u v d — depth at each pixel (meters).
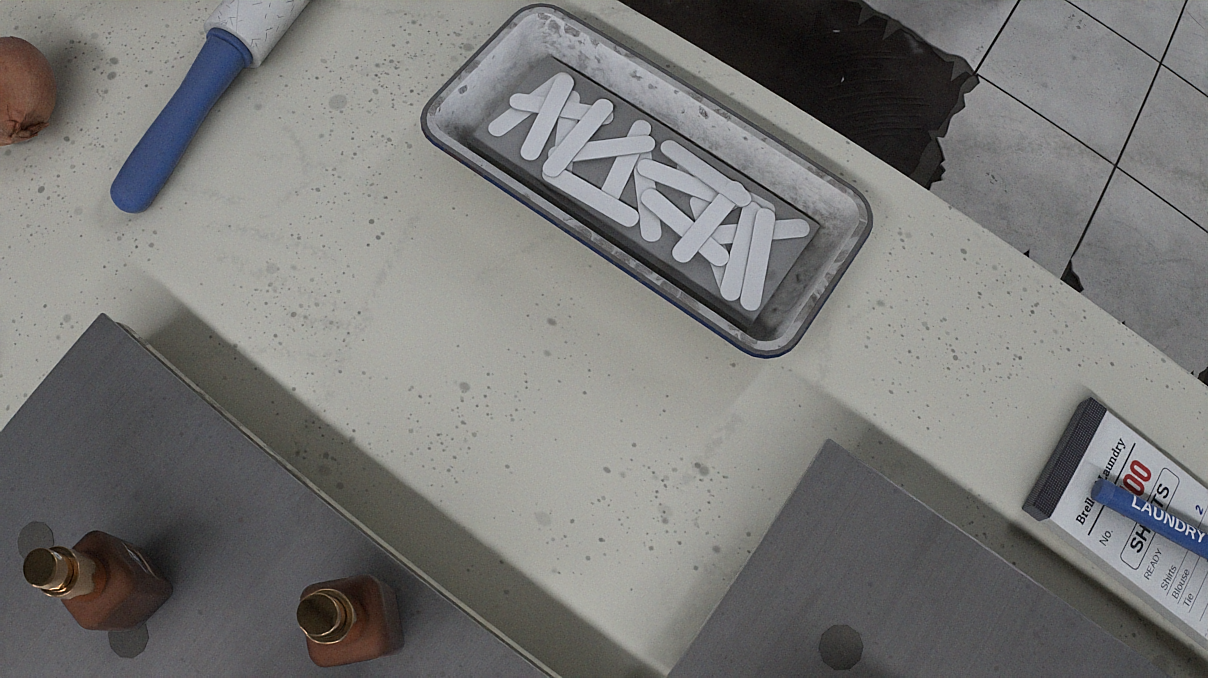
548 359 0.510
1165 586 0.457
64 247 0.528
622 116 0.552
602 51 0.549
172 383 0.448
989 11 1.742
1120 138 1.645
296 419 0.494
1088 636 0.413
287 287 0.522
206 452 0.436
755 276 0.513
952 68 1.693
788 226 0.527
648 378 0.508
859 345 0.518
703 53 0.586
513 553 0.472
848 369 0.512
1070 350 0.520
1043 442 0.499
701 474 0.490
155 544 0.419
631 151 0.539
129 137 0.556
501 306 0.521
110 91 0.569
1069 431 0.493
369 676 0.402
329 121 0.562
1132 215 1.585
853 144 0.566
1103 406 0.493
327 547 0.422
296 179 0.547
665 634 0.460
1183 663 0.454
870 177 0.557
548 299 0.523
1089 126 1.652
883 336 0.520
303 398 0.499
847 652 0.410
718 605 0.418
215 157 0.551
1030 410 0.506
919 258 0.538
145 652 0.401
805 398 0.506
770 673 0.407
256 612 0.410
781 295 0.524
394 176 0.549
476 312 0.519
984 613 0.417
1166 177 1.619
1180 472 0.481
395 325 0.515
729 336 0.480
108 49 0.581
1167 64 1.720
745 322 0.507
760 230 0.522
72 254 0.526
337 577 0.417
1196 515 0.472
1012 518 0.484
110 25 0.588
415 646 0.407
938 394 0.508
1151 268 1.547
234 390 0.499
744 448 0.495
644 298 0.525
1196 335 1.502
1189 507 0.474
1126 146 1.640
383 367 0.506
